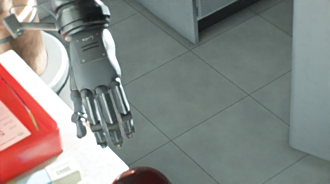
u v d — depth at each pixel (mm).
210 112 2529
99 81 860
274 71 2657
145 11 2999
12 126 1208
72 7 881
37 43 1639
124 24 2946
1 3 1561
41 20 3016
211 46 2794
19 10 1577
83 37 889
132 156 2408
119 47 2839
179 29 2858
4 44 1559
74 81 879
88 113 864
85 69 868
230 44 2793
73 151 1165
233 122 2483
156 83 2665
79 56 877
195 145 2420
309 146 2308
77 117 865
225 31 2855
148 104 2586
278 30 2831
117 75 869
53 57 1721
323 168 2298
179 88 2634
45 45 1758
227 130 2458
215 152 2389
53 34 2938
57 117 1227
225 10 2892
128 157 2406
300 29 2048
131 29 2917
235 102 2555
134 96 2623
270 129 2444
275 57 2714
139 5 3034
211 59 2738
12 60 1351
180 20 2819
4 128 1206
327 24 1988
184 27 2818
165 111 2552
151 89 2643
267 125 2459
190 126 2487
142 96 2620
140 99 2609
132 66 2747
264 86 2603
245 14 2925
